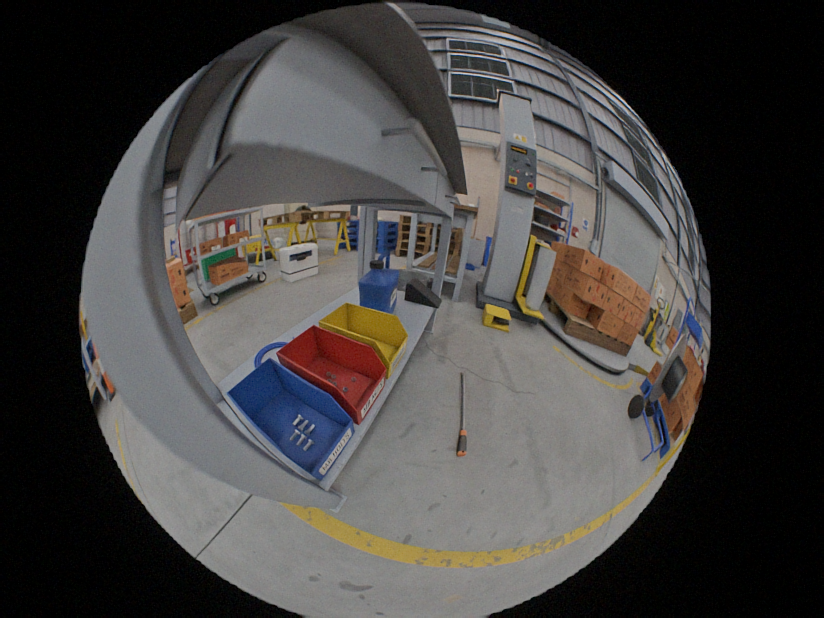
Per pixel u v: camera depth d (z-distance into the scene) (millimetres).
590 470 225
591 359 851
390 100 108
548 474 325
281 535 144
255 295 1409
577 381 741
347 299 950
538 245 1250
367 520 274
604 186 1275
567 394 669
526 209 1116
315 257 1876
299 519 225
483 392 749
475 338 1133
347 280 1843
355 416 361
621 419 341
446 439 551
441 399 718
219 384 365
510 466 413
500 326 1256
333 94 53
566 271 1225
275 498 96
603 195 1432
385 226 2924
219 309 1127
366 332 670
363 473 422
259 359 495
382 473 429
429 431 582
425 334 1134
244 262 1452
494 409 660
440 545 189
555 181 2048
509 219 1228
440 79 66
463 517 274
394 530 249
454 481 400
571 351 1030
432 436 563
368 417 403
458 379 823
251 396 314
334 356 530
